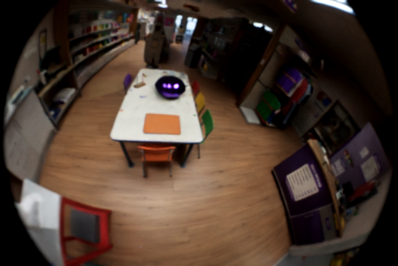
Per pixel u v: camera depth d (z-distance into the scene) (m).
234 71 4.813
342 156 1.203
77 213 0.486
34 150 0.415
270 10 1.600
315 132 2.655
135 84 1.197
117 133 0.759
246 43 3.727
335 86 1.751
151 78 1.372
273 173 1.740
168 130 0.923
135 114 0.926
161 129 0.908
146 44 2.634
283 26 1.158
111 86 1.913
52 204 0.178
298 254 0.696
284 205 1.391
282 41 1.398
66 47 0.702
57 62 0.686
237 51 4.364
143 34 5.130
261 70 1.953
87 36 1.299
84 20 0.855
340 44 0.655
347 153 1.081
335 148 1.919
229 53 2.799
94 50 1.636
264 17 2.382
